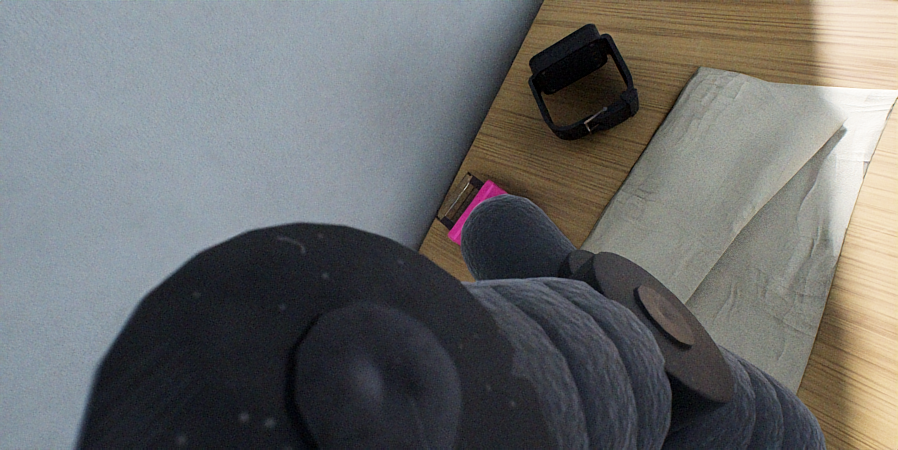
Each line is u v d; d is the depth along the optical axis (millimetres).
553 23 331
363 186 303
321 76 244
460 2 304
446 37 307
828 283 202
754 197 214
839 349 194
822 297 201
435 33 297
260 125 228
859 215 202
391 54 276
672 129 253
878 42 215
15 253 172
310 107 247
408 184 339
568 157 294
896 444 177
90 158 178
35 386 196
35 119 161
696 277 220
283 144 243
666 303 51
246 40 206
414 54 290
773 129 219
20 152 161
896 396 181
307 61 234
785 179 213
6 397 189
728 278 224
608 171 276
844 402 189
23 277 177
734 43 253
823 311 201
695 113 244
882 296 191
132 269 208
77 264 190
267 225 256
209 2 189
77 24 159
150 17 175
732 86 233
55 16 154
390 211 335
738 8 257
